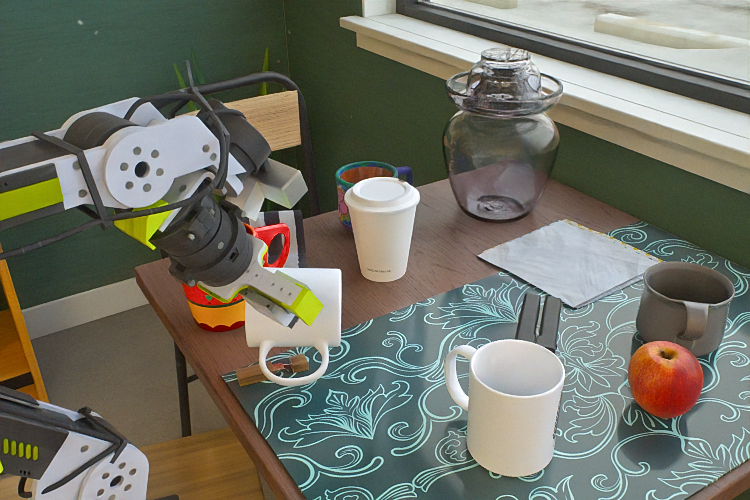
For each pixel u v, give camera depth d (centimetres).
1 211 44.1
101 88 195.5
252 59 214.7
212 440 80.4
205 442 80.2
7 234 198.1
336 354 81.0
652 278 82.4
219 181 55.8
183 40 201.8
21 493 53.7
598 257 97.7
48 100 189.8
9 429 49.4
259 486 74.5
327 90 204.1
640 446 67.8
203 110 56.8
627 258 97.3
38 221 201.0
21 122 188.5
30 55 183.4
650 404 68.9
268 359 80.5
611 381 76.0
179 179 56.0
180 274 59.9
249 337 71.5
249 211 62.6
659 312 77.8
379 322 86.3
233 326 85.8
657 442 68.2
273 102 151.6
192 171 53.3
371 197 90.0
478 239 104.5
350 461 66.9
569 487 63.7
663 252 99.3
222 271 60.1
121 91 198.6
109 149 48.3
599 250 99.3
